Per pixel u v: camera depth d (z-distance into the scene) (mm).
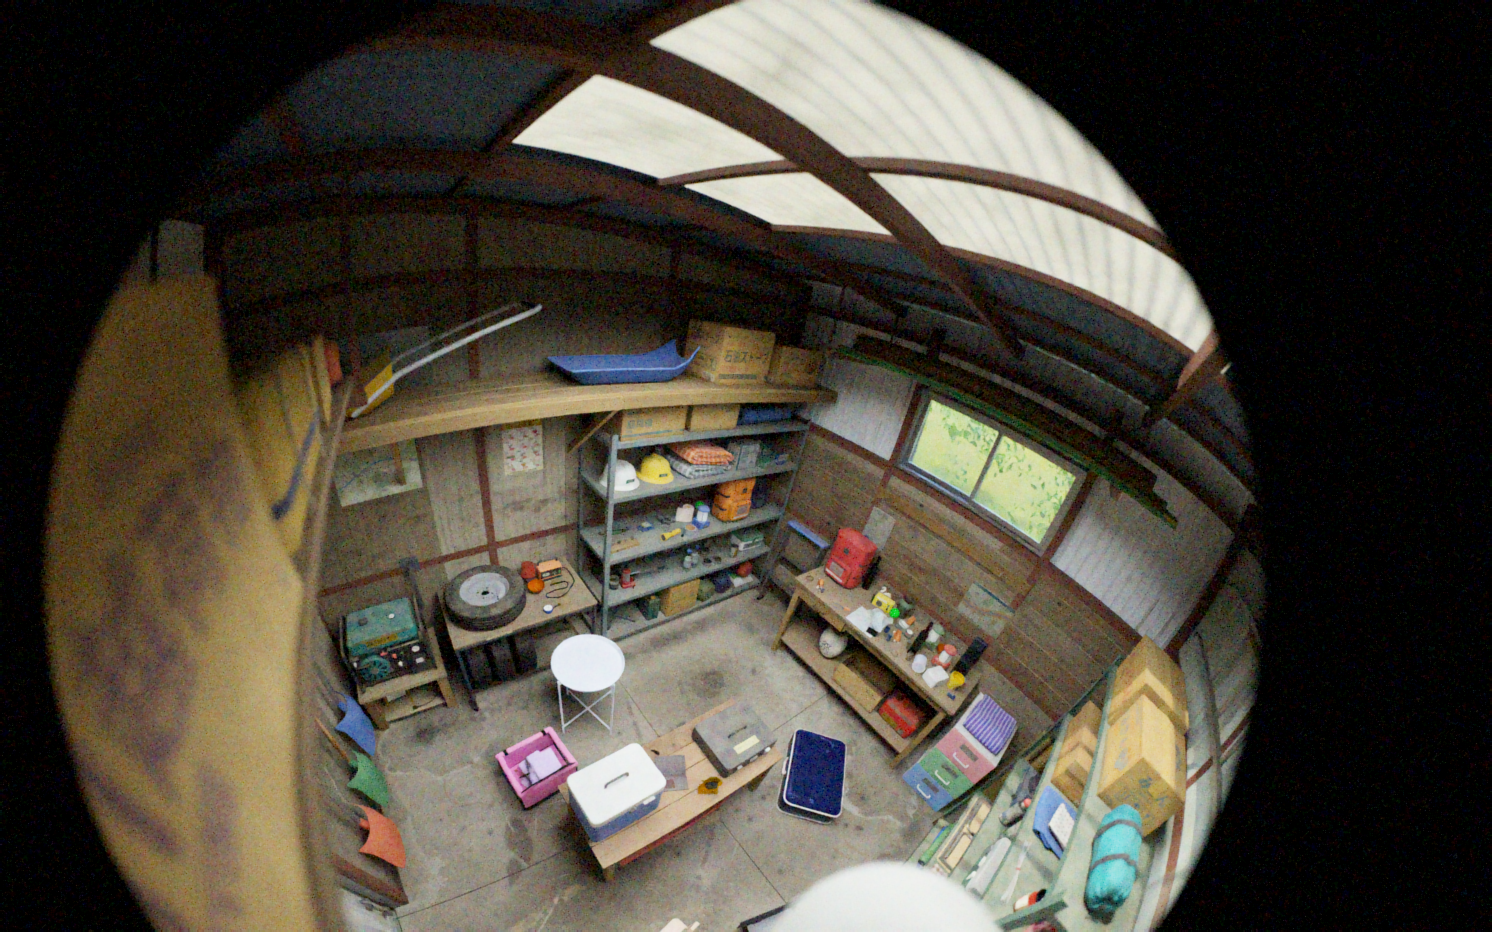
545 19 230
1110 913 467
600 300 2171
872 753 2807
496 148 800
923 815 2391
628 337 2414
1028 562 2039
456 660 3098
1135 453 1343
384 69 303
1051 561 1965
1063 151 213
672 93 397
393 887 1608
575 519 3053
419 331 1750
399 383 1847
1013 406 1576
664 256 2183
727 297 2581
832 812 2272
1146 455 1242
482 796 2299
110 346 67
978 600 2392
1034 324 1293
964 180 463
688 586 3545
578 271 1993
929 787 2430
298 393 484
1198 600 1105
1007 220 582
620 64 326
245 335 1225
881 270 1598
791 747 2688
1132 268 366
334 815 1381
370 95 394
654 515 3386
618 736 2781
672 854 2172
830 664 3267
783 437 3512
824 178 616
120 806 56
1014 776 1664
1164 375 696
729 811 2417
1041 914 565
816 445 3244
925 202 701
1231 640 674
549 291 1988
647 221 1890
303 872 177
